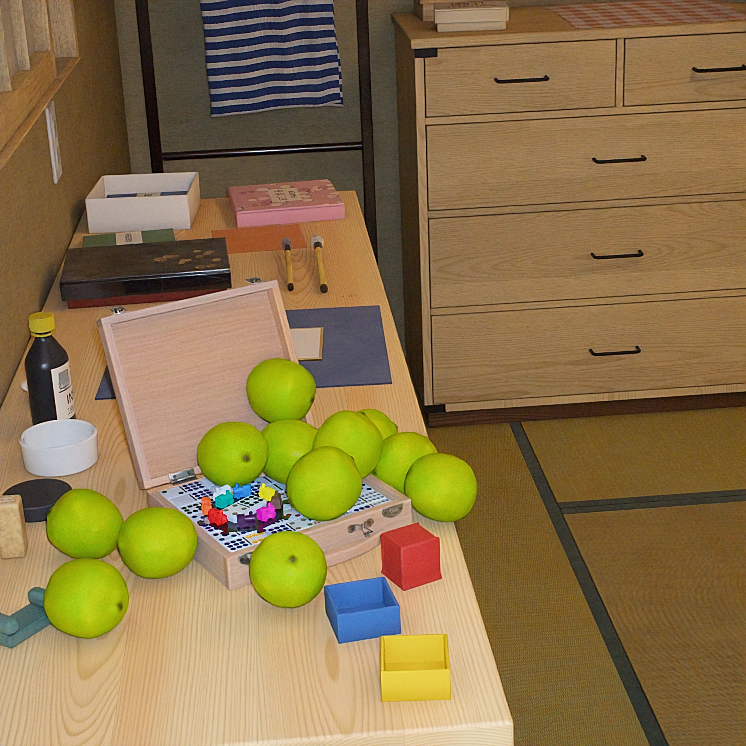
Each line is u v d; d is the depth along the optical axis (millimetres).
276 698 1128
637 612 2599
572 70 3126
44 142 2215
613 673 2418
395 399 1699
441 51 3089
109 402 1725
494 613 2615
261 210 2447
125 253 2165
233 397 1488
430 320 3307
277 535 1235
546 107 3151
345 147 3414
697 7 3357
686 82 3157
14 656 1201
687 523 2913
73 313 2049
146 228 2450
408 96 3272
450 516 1374
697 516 2940
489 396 3385
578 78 3134
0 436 1641
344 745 1081
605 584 2697
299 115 3562
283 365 1456
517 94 3135
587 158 3199
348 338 1898
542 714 2316
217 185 3607
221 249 2165
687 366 3399
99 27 3081
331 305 2038
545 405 3421
